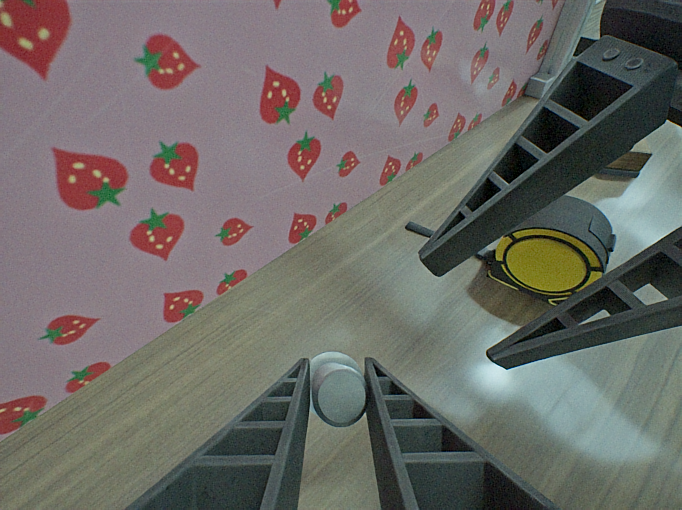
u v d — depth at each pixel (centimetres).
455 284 31.6
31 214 18.3
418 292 31.2
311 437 23.9
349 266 33.6
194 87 20.3
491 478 7.2
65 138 17.4
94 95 17.3
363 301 30.9
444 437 8.8
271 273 33.5
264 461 7.4
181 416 25.2
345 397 11.6
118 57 17.1
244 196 27.6
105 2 15.6
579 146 11.2
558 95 12.3
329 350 28.0
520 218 13.2
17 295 20.0
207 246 27.8
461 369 26.5
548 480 21.6
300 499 21.6
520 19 41.2
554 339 9.4
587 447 22.6
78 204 19.6
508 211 12.5
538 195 12.5
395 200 39.5
